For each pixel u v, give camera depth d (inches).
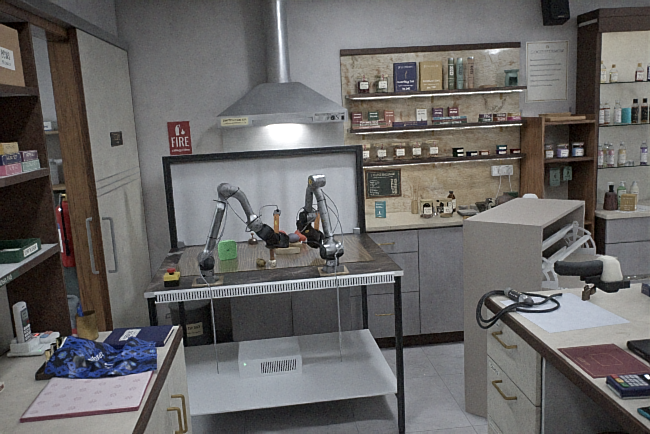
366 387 118.35
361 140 164.68
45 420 59.05
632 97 170.06
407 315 155.66
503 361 82.20
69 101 118.69
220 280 108.52
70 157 120.62
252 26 157.06
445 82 164.09
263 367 125.33
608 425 73.09
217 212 107.09
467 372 121.98
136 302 145.77
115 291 128.06
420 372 143.62
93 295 126.07
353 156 144.07
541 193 158.21
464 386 123.06
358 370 126.35
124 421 58.02
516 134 168.67
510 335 79.01
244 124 143.23
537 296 86.25
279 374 126.10
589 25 158.81
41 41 152.68
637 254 160.28
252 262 121.87
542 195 158.34
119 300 130.72
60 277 80.97
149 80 156.95
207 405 114.35
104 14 142.56
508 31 163.84
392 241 151.68
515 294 84.39
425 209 156.32
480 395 121.01
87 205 122.63
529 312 79.82
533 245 108.58
